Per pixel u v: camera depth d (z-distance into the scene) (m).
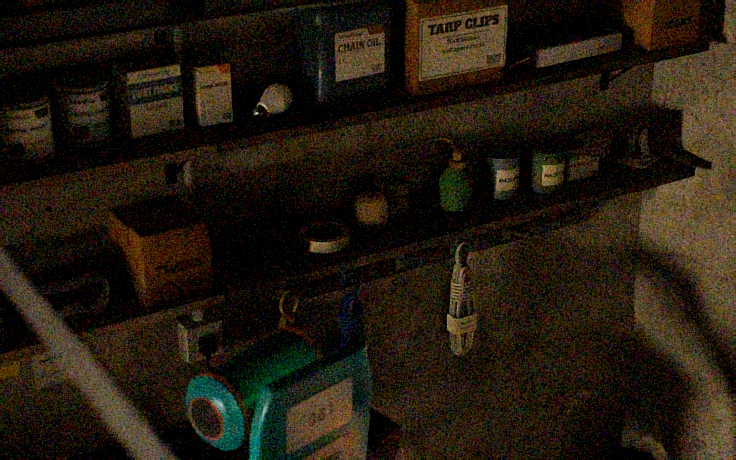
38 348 2.400
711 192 3.276
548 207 2.982
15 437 2.729
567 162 3.108
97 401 0.975
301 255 2.741
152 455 0.885
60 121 2.414
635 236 3.546
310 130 2.553
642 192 3.499
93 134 2.416
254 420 1.996
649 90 3.375
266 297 2.923
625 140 3.379
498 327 3.386
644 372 3.661
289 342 2.178
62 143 2.432
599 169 3.195
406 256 3.103
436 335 3.276
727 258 3.279
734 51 3.110
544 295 3.437
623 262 3.558
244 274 2.658
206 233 2.550
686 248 3.399
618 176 3.154
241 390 2.065
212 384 2.064
